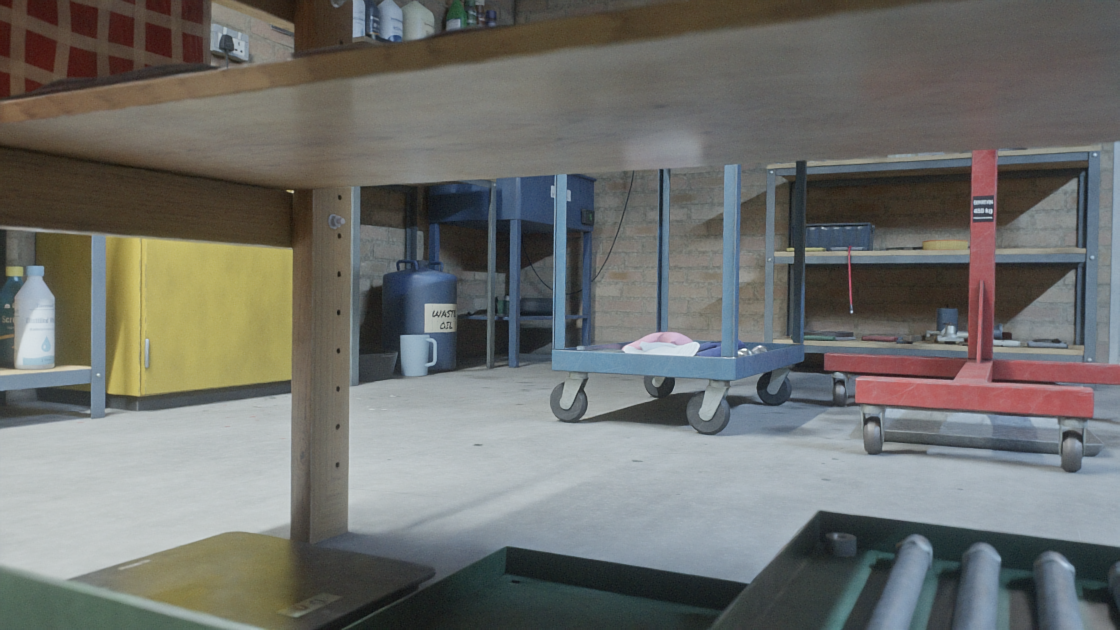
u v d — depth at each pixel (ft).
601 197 14.542
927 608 2.086
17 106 2.144
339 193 3.588
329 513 3.573
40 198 2.595
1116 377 7.099
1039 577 2.123
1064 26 1.288
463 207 12.553
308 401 3.475
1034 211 11.650
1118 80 1.595
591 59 1.501
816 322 12.960
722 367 6.215
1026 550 2.387
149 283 7.190
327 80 1.692
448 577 2.786
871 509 4.202
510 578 3.074
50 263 7.721
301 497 3.497
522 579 3.064
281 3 3.433
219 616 2.491
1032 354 10.394
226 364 7.916
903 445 6.077
